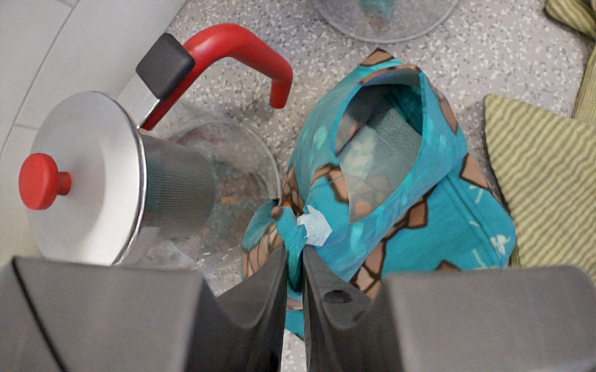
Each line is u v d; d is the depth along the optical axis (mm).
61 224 181
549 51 247
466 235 232
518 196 242
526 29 253
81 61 287
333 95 225
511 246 234
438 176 224
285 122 304
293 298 168
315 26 300
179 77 172
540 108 235
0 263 329
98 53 297
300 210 246
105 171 173
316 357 85
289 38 306
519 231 242
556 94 246
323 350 69
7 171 284
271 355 81
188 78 184
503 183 244
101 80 318
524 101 253
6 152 273
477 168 249
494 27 260
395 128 267
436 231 246
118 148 174
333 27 296
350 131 286
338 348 58
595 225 226
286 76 248
